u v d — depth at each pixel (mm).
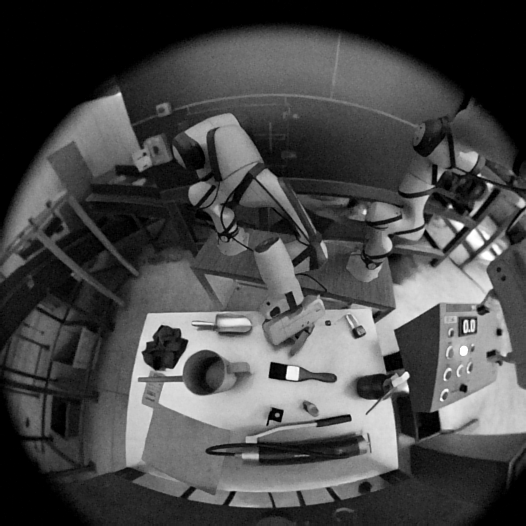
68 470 471
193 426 415
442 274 1856
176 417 422
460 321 358
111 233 1334
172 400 445
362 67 323
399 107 486
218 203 612
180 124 601
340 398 463
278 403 457
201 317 578
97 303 1541
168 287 1643
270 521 154
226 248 829
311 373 485
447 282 1792
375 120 607
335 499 501
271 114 635
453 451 597
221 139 229
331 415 441
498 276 134
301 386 480
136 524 113
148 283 1670
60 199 570
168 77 322
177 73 318
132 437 374
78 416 878
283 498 848
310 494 861
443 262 1980
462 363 362
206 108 559
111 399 1085
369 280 797
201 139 249
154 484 807
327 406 453
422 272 1840
